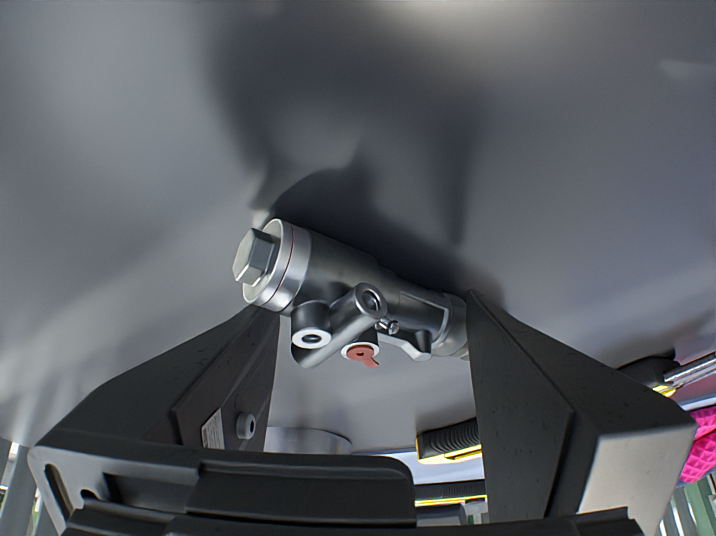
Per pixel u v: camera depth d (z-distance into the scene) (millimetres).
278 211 117
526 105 93
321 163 105
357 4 74
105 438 58
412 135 99
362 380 208
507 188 113
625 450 59
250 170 105
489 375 109
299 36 79
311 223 121
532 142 101
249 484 53
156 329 164
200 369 82
